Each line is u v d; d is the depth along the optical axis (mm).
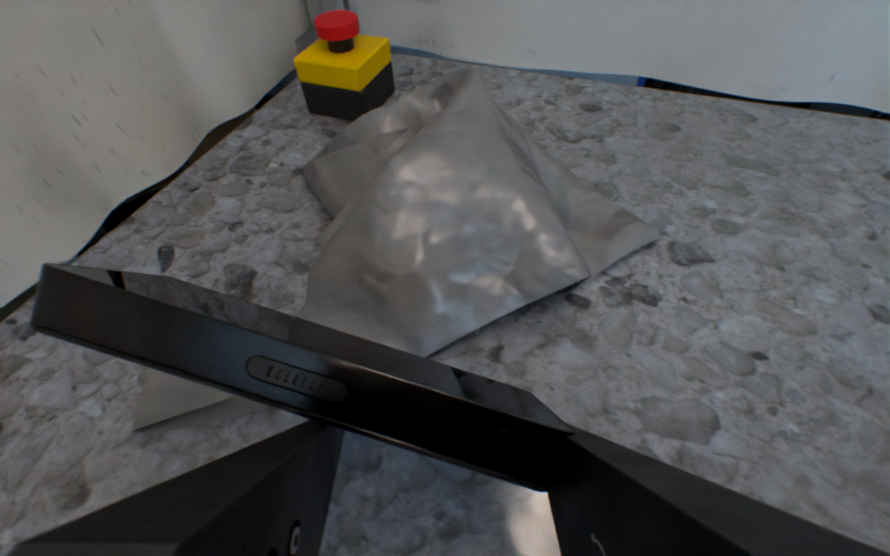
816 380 231
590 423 222
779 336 249
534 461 116
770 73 390
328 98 402
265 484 75
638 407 226
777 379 232
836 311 258
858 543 54
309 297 271
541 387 235
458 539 192
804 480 201
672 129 383
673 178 341
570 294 274
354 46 394
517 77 455
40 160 286
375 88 406
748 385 231
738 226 305
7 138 265
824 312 257
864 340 245
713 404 225
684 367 239
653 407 225
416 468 211
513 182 236
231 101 417
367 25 508
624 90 429
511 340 254
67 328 116
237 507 64
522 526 194
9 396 245
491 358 247
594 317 262
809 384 230
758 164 347
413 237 234
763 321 255
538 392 233
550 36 437
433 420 116
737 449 211
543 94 431
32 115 280
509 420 116
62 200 302
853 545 53
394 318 243
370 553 190
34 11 260
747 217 310
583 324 259
